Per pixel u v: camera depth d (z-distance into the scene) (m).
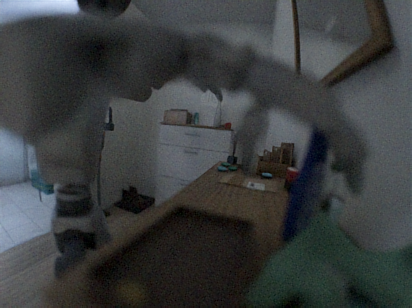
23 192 1.549
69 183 0.276
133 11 1.595
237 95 1.918
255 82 0.132
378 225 0.157
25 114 0.059
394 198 0.138
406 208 0.113
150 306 0.098
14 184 1.655
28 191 1.620
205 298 0.113
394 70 0.140
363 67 0.220
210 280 0.135
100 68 0.100
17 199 1.347
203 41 0.135
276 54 1.431
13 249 0.711
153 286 0.120
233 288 0.126
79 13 0.061
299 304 0.104
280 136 1.067
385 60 0.155
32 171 1.762
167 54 0.126
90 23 0.062
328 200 0.220
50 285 0.088
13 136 0.065
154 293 0.112
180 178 1.903
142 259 0.152
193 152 1.808
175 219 0.249
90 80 0.120
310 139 0.205
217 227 0.241
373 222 0.170
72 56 0.067
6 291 0.401
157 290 0.116
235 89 0.147
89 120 0.258
